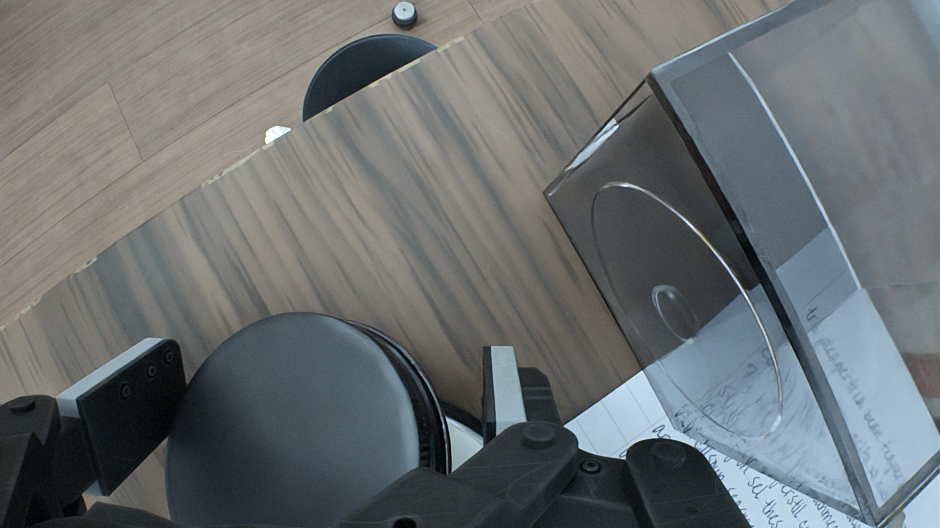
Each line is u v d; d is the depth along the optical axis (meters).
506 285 0.138
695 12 0.150
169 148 0.864
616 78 0.146
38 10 0.860
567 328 0.139
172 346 0.117
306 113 0.624
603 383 0.138
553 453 0.073
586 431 0.136
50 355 0.126
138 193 0.853
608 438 0.137
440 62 0.142
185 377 0.123
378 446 0.099
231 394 0.112
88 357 0.127
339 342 0.110
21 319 0.126
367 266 0.136
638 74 0.146
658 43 0.148
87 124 0.854
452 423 0.112
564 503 0.071
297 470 0.101
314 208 0.136
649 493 0.063
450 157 0.140
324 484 0.098
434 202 0.139
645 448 0.073
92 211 0.843
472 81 0.142
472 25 0.926
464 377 0.136
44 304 0.127
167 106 0.869
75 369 0.127
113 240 0.843
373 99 0.139
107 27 0.870
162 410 0.111
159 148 0.862
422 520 0.052
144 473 0.126
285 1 0.902
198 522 0.102
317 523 0.096
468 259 0.138
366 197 0.137
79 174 0.846
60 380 0.126
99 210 0.845
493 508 0.054
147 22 0.877
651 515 0.059
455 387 0.135
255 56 0.889
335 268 0.135
